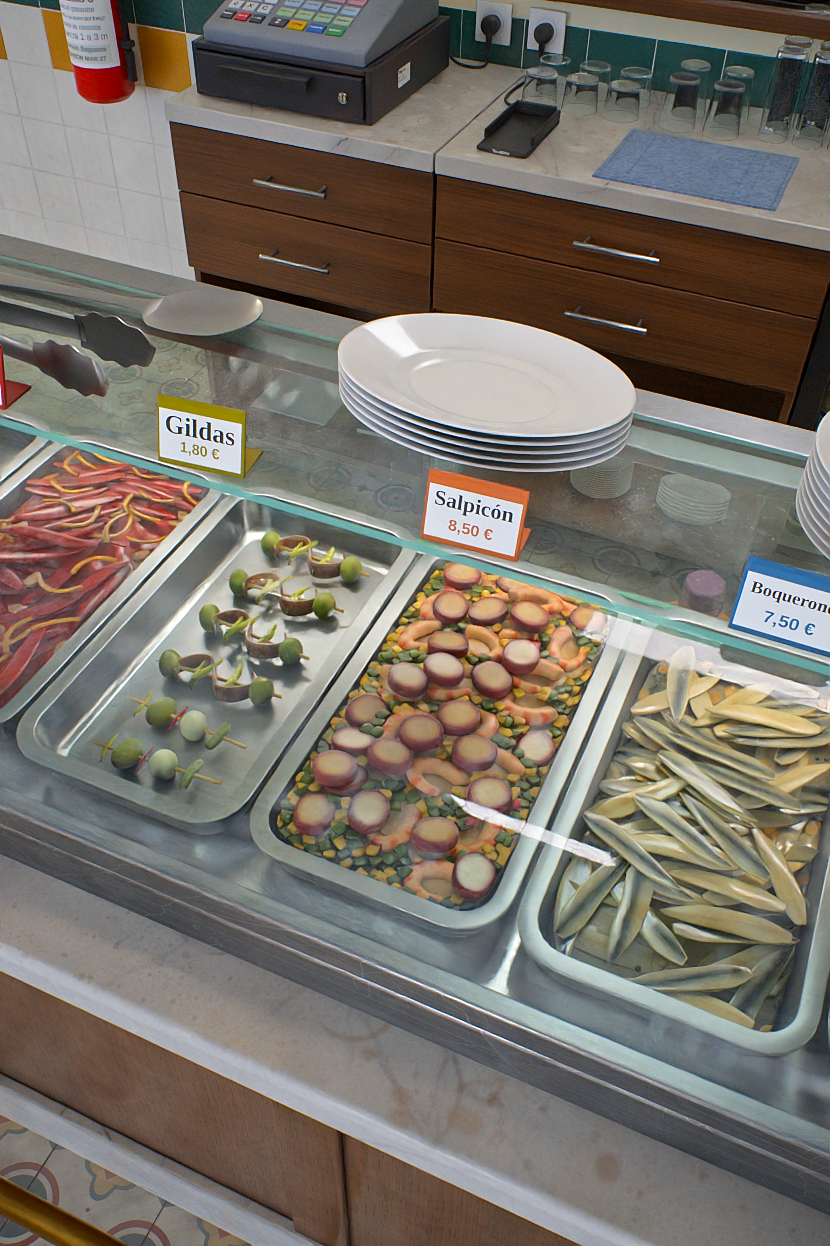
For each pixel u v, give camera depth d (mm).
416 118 2232
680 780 724
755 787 721
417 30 2301
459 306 2309
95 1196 1635
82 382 731
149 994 707
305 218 2328
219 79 2245
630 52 2359
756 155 2119
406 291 2338
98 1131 1548
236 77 2198
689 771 724
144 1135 1503
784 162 2096
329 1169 1226
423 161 2123
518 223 2134
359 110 2165
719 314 2087
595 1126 653
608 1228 614
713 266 2032
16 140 3187
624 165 2068
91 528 860
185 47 2778
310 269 2349
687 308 2105
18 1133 1697
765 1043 587
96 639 794
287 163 2256
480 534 631
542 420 679
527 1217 643
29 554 842
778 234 1939
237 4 2241
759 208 1951
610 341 2218
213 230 2441
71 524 858
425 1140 646
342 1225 1350
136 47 2834
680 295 2094
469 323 741
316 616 861
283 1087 672
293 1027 693
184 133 2310
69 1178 1652
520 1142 645
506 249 2180
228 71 2197
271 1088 680
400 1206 1247
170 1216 1617
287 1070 673
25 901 753
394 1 2200
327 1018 698
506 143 2115
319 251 2363
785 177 2044
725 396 2770
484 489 618
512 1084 670
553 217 2097
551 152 2119
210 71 2242
